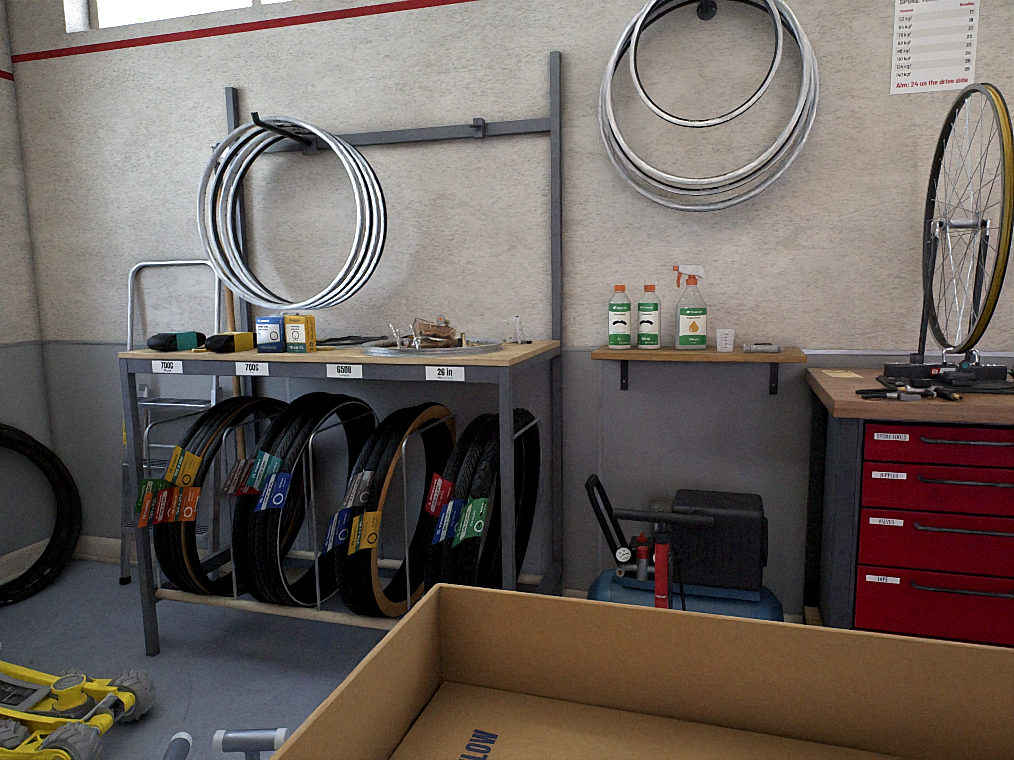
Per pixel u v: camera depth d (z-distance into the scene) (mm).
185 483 2119
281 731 1406
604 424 2440
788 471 2288
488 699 562
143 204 2860
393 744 508
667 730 522
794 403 2254
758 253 2225
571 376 2450
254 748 1392
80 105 2881
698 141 2229
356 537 1896
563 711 546
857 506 1685
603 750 501
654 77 2240
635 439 2417
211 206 2536
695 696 535
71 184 2948
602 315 2392
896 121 2068
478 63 2393
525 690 575
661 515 1808
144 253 2892
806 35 2103
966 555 1618
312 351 2112
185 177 2786
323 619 2163
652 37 2225
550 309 2440
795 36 2073
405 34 2452
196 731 1948
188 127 2750
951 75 2012
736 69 2170
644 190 2218
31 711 1841
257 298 2535
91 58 2834
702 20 2178
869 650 494
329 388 2730
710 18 2167
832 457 2032
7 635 2503
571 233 2383
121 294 2953
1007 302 2051
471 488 1926
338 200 2611
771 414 2279
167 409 2966
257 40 2615
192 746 1885
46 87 2916
